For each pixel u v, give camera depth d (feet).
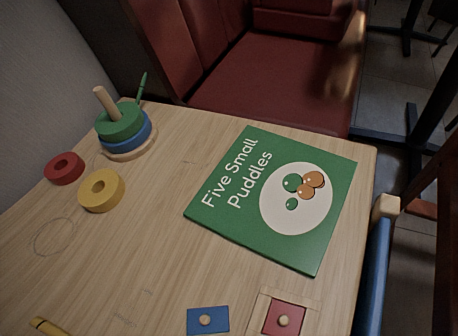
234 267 1.021
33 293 0.950
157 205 1.189
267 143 1.357
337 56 2.216
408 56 4.990
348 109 1.818
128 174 1.299
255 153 1.319
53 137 1.391
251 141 1.367
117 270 1.003
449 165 1.247
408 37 5.192
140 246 1.068
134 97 1.750
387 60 4.883
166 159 1.353
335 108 1.794
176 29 1.638
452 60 2.277
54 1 1.254
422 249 2.657
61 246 1.063
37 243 1.072
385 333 2.193
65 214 1.159
